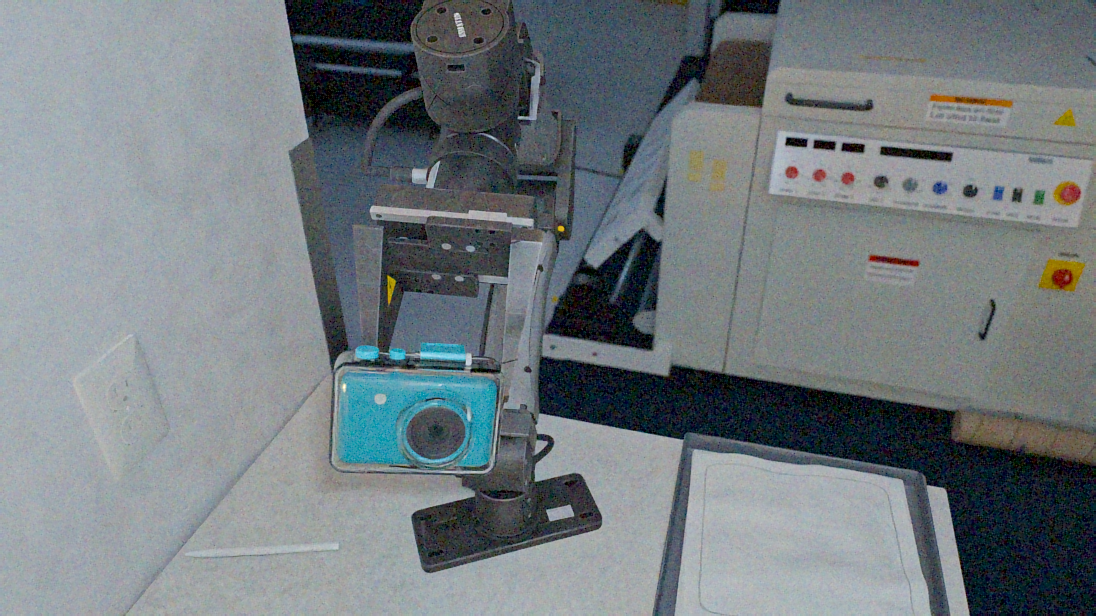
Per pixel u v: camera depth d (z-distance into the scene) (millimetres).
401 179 536
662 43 5792
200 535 794
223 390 819
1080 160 1743
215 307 787
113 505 692
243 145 792
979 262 1917
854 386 2215
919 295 2004
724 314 2205
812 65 1822
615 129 4292
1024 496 2038
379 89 4072
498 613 718
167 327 725
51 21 563
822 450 2182
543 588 741
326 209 3459
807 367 2210
